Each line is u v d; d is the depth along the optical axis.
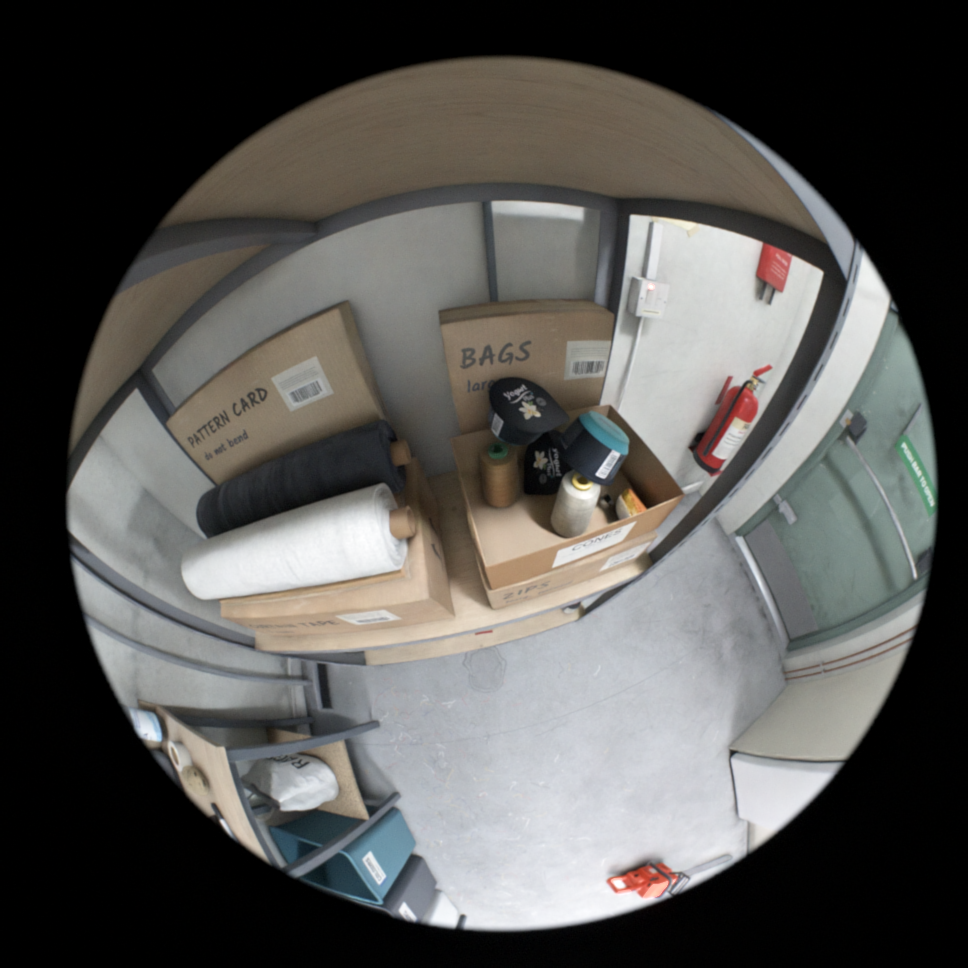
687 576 1.119
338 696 0.845
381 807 0.422
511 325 0.308
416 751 0.721
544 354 0.355
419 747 0.735
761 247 0.245
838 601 0.441
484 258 0.323
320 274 0.255
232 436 0.300
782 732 0.317
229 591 0.233
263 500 0.291
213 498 0.277
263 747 0.235
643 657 0.923
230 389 0.242
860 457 0.316
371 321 0.359
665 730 0.689
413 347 0.426
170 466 0.326
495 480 0.374
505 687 0.910
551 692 0.884
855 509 0.390
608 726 0.758
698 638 0.921
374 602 0.313
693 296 0.416
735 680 0.735
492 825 0.483
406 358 0.440
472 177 0.162
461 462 0.451
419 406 0.536
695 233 0.273
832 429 0.467
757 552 1.061
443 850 0.361
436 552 0.448
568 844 0.375
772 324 0.472
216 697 0.337
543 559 0.314
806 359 0.110
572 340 0.343
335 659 0.701
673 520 1.320
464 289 0.363
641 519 0.325
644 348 0.538
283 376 0.278
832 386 0.382
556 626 0.971
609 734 0.734
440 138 0.060
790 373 0.136
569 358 0.368
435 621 0.452
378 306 0.342
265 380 0.267
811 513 0.666
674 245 0.309
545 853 0.349
